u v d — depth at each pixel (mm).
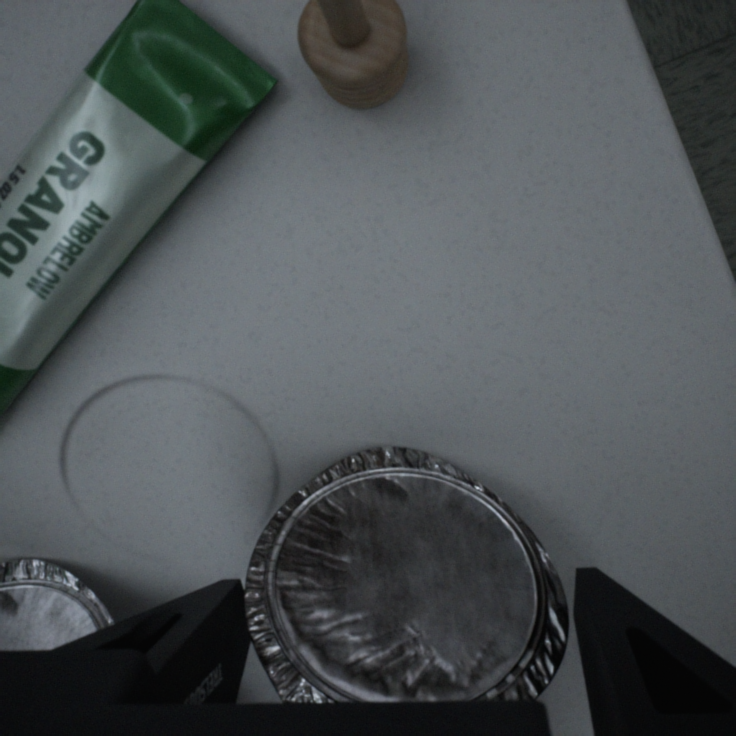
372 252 153
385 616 132
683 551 166
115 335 163
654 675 117
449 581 139
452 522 149
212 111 137
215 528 174
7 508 177
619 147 144
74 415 169
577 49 139
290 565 139
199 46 138
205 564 177
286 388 163
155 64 134
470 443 163
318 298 157
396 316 156
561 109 142
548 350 156
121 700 87
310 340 159
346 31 108
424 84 143
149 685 95
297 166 149
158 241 156
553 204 147
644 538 166
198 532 174
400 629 131
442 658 127
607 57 139
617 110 142
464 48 141
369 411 163
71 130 134
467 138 145
